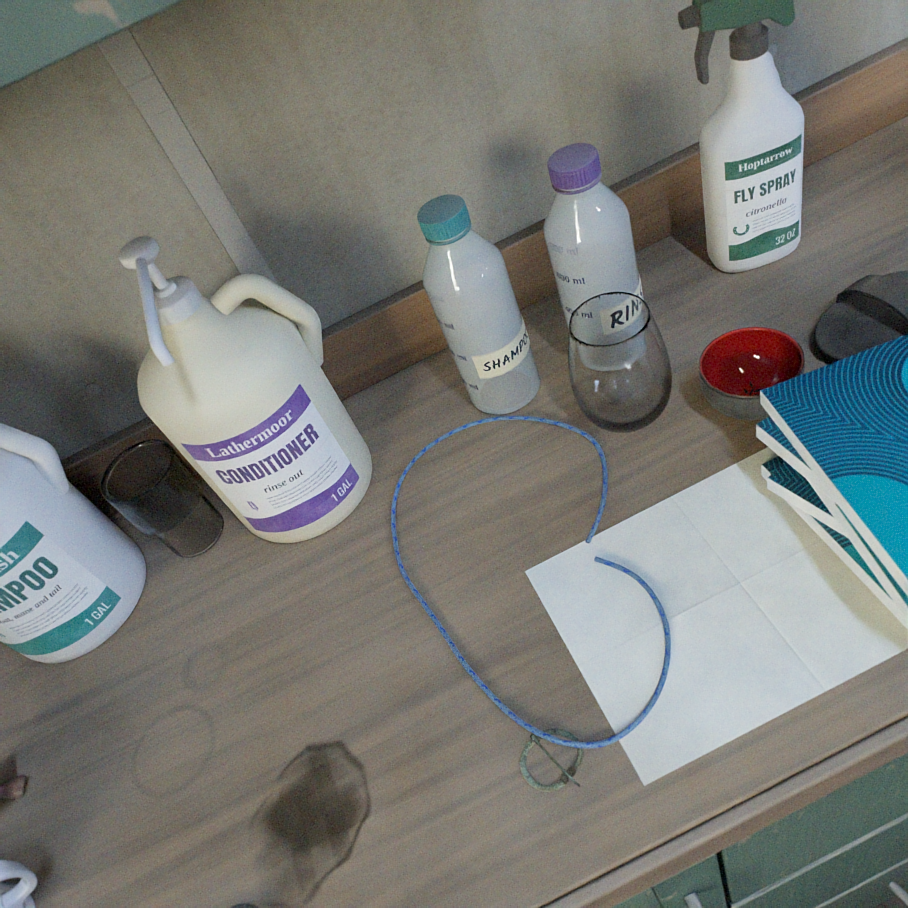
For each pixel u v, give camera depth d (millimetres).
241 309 701
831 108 907
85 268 752
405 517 795
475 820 590
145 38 648
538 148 835
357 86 730
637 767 580
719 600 641
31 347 784
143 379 701
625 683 621
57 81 646
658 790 566
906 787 690
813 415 615
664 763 576
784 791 543
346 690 692
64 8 349
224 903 607
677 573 667
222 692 729
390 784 627
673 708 598
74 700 775
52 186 696
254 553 826
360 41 706
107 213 726
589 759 594
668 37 805
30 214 704
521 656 663
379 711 670
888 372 619
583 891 541
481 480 796
